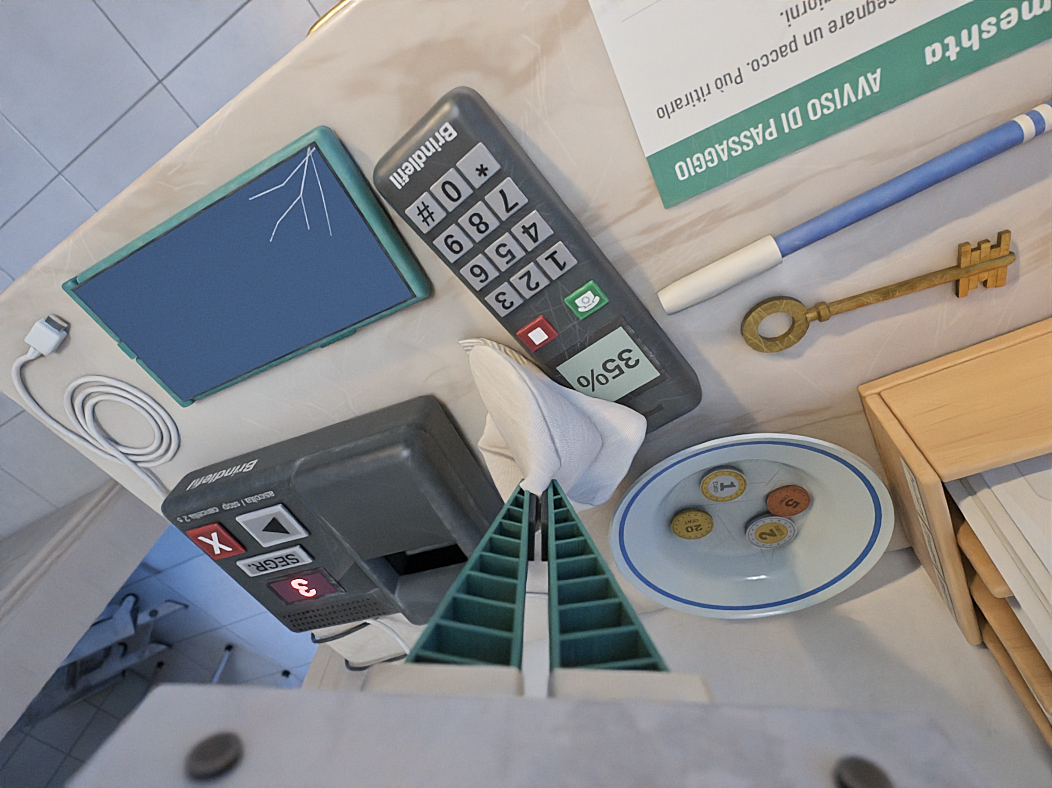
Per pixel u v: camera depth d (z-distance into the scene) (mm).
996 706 248
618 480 228
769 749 72
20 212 1117
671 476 270
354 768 69
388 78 200
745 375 257
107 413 306
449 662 104
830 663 294
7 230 1143
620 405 232
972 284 220
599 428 226
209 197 221
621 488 304
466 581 134
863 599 309
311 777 67
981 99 188
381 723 75
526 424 188
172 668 2149
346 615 337
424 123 186
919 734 75
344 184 212
